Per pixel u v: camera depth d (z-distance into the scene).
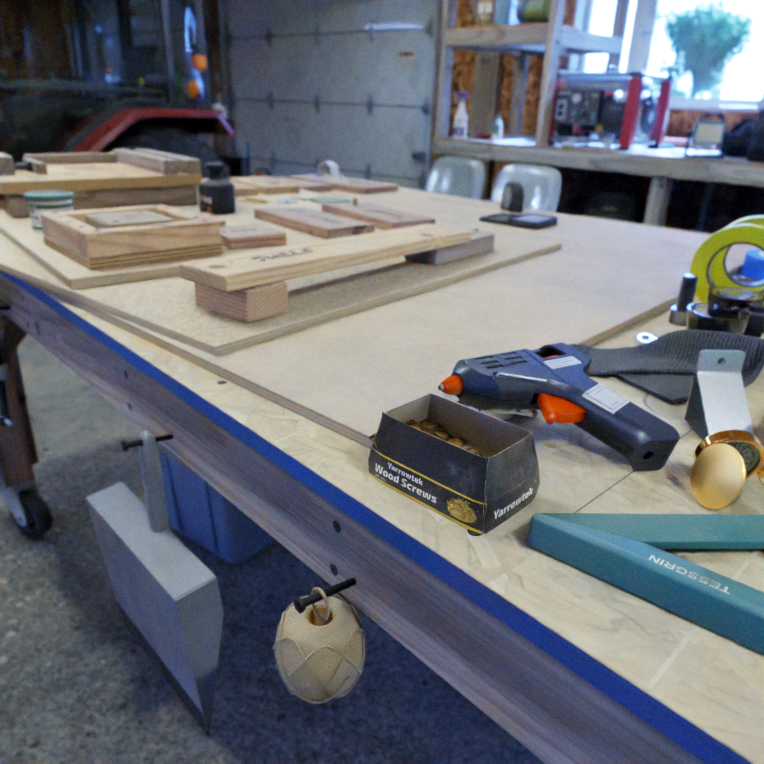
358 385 0.641
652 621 0.376
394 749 1.365
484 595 0.402
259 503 0.632
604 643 0.359
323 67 6.179
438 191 4.281
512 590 0.396
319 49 6.154
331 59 6.086
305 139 6.596
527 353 0.589
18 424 1.835
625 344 0.811
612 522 0.441
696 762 0.337
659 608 0.386
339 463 0.527
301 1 6.151
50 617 1.676
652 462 0.525
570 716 0.395
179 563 0.722
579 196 4.856
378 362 0.698
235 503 0.672
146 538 0.762
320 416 0.583
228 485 0.674
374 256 0.918
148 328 0.771
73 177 1.308
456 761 1.345
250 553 1.905
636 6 4.361
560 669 0.392
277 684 1.507
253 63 6.827
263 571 1.862
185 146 4.255
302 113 6.529
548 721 0.410
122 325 0.801
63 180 1.272
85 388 2.961
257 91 6.898
